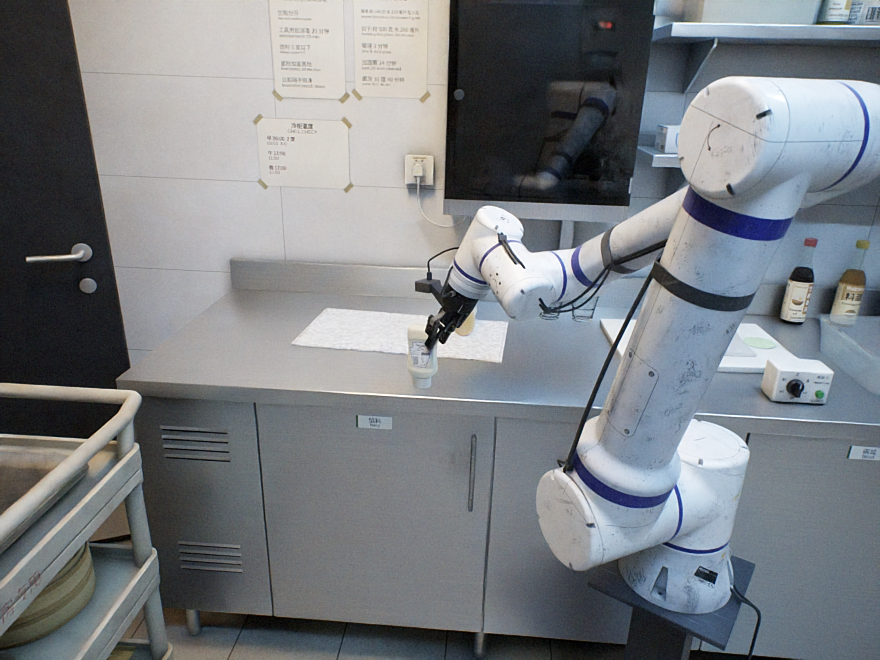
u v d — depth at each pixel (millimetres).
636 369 845
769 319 2005
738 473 1042
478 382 1524
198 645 1833
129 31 1886
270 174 2006
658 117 1867
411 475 1547
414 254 2069
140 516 1421
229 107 1943
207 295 2173
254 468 1572
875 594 1575
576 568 994
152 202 2069
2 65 1646
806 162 649
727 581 1124
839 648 1643
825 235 1956
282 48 1871
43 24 1646
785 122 618
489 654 1832
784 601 1603
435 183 1982
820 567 1558
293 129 1952
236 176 2018
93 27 1889
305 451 1543
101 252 1878
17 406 1947
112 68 1927
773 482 1483
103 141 2009
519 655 1832
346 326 1831
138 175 2040
